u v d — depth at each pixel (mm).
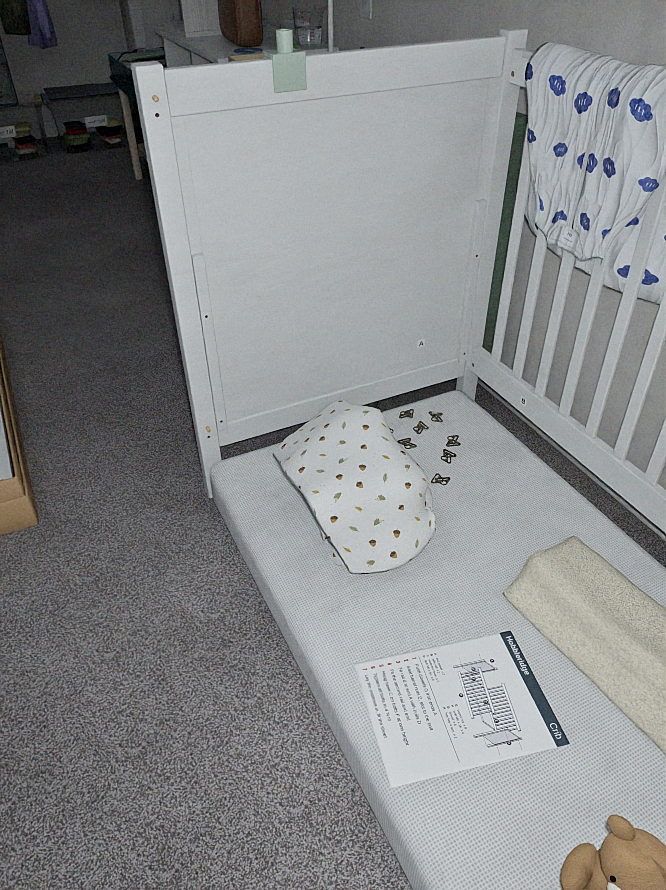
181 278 1289
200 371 1423
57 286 2561
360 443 1253
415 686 1097
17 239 2925
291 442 1369
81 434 1845
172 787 1106
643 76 1054
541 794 963
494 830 927
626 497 1379
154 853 1030
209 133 1176
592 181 1183
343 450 1253
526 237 1660
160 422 1883
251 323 1428
